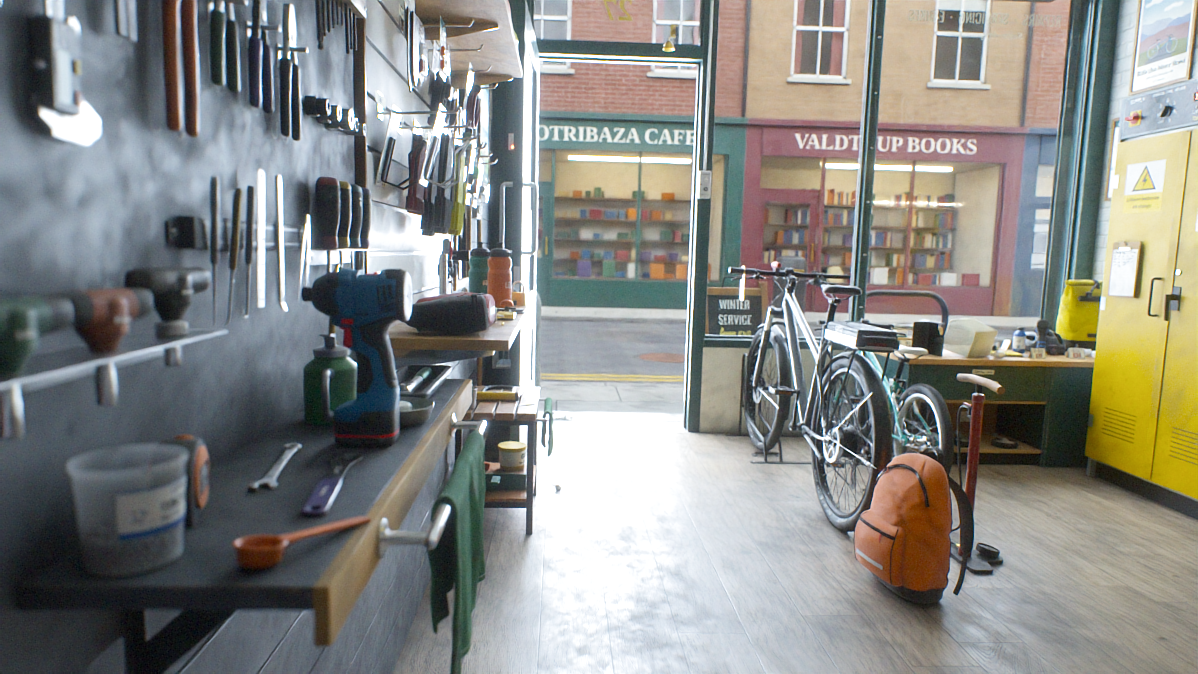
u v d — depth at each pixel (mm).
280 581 530
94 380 550
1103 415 3565
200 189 765
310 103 1062
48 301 471
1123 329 3450
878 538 2299
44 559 542
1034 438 3874
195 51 707
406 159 1779
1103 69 4236
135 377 654
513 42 2055
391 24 1598
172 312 637
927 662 1945
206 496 659
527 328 3720
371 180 1456
